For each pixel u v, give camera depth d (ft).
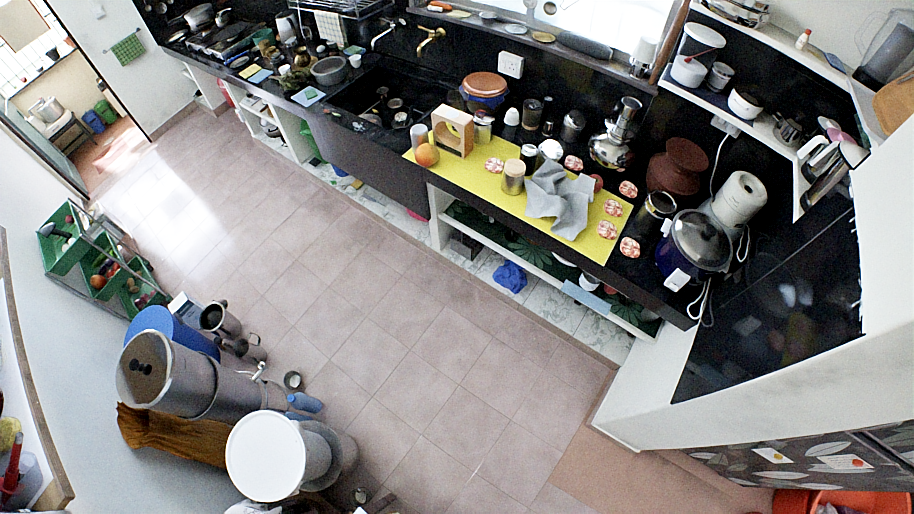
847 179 1.634
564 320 5.666
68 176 7.355
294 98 5.398
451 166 4.429
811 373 1.454
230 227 7.228
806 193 2.185
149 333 2.892
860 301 1.188
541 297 5.883
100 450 2.414
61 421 2.211
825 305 1.456
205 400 3.253
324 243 6.939
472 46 4.794
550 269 4.926
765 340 1.923
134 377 2.646
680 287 3.290
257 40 6.330
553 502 4.546
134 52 7.085
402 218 6.754
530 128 4.745
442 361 5.735
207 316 5.587
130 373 2.664
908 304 0.893
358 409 5.336
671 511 4.292
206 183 7.992
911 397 1.019
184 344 4.682
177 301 5.354
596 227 3.929
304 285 6.472
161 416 3.211
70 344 3.219
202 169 8.280
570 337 5.617
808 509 3.384
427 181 4.664
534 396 5.403
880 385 1.135
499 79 4.689
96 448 2.384
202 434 3.784
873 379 1.152
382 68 5.823
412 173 4.743
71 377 2.809
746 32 2.171
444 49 5.137
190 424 3.671
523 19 4.362
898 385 1.050
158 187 8.061
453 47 5.006
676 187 3.614
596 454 4.877
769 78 2.628
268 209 7.442
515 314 6.123
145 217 7.528
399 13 5.016
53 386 2.433
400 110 6.189
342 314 6.173
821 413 1.575
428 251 6.612
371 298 6.325
